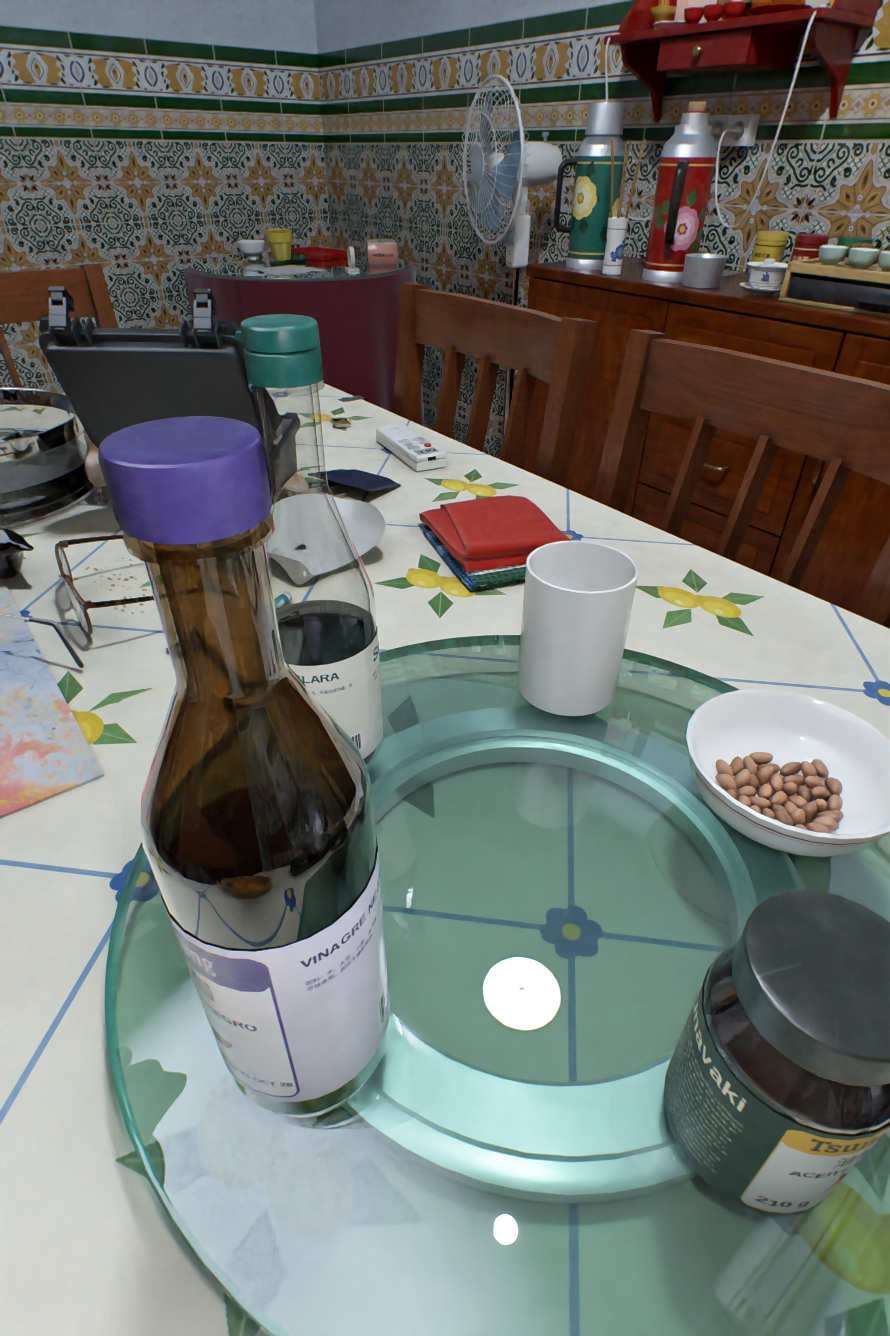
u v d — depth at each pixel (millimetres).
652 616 662
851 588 1651
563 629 443
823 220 1807
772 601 687
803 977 213
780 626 650
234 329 673
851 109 1679
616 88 2118
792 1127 215
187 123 2991
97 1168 299
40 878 418
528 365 1014
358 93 3032
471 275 2880
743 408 793
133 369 694
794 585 798
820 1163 224
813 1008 205
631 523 830
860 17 1551
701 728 426
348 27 2950
